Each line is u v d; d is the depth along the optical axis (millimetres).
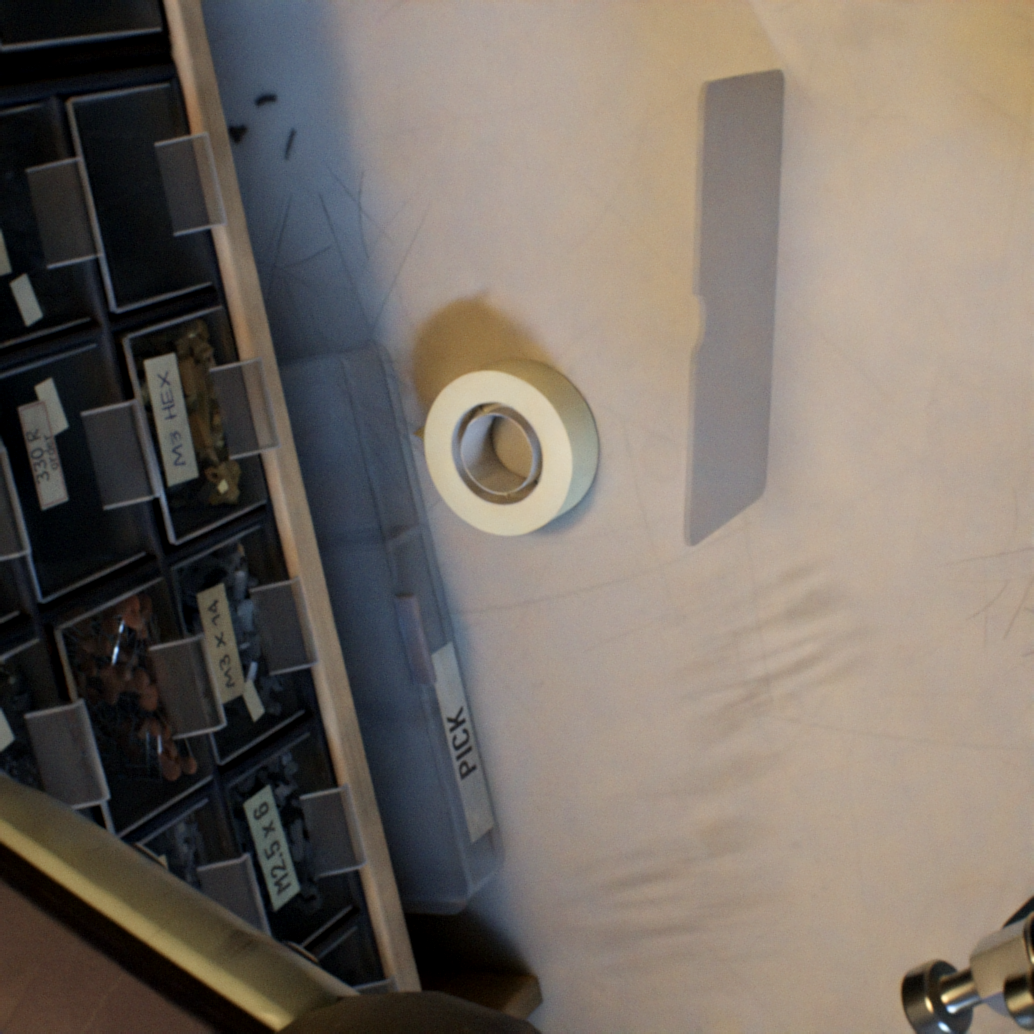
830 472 567
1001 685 559
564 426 585
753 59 540
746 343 542
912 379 545
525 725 650
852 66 526
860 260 542
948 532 553
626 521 607
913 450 551
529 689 645
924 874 590
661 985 655
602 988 668
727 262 519
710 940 639
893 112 524
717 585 597
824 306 552
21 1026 75
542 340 602
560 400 590
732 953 636
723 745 613
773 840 614
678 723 619
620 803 640
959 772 574
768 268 548
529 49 574
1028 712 557
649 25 552
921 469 552
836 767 595
